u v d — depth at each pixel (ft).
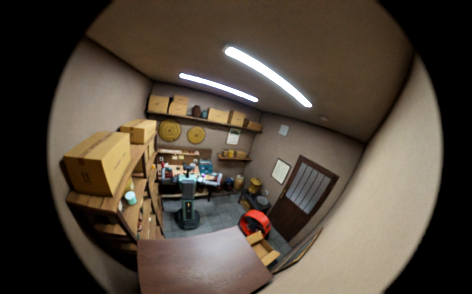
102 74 0.773
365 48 0.336
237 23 0.746
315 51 0.828
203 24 0.770
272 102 5.020
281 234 7.211
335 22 0.313
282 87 2.584
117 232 0.945
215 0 0.398
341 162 4.666
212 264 1.270
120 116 2.293
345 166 4.442
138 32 0.574
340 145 4.782
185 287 0.678
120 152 1.373
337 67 0.874
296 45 0.879
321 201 5.320
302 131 6.971
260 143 10.492
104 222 0.840
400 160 0.287
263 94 4.051
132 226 1.355
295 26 0.587
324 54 0.795
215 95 7.667
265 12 0.516
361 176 1.694
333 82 1.254
